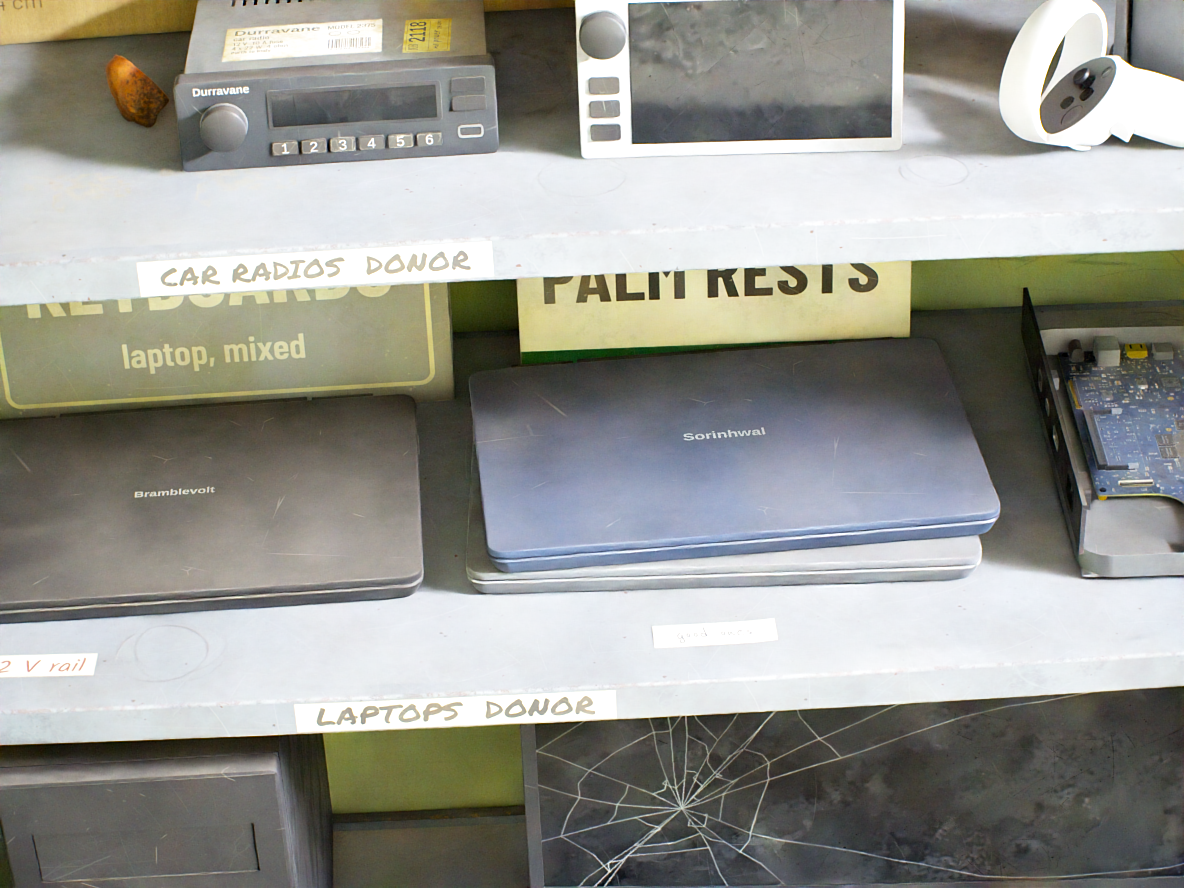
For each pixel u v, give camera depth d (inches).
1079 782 80.11
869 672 67.92
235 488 73.98
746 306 77.79
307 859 77.77
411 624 70.10
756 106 63.11
